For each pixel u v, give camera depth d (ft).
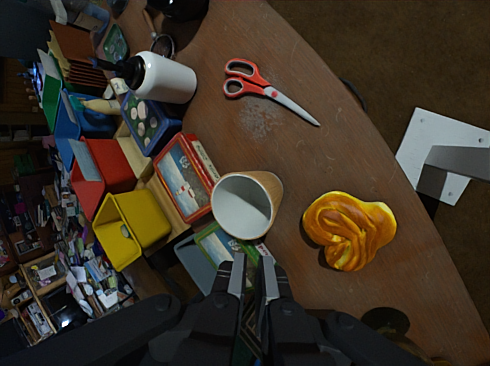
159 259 5.532
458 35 1.984
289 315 0.178
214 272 3.812
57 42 2.163
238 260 0.296
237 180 1.072
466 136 2.211
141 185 3.009
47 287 6.378
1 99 6.372
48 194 7.605
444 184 2.482
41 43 2.509
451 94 2.210
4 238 6.349
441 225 2.635
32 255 6.973
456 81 2.140
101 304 6.820
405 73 2.429
